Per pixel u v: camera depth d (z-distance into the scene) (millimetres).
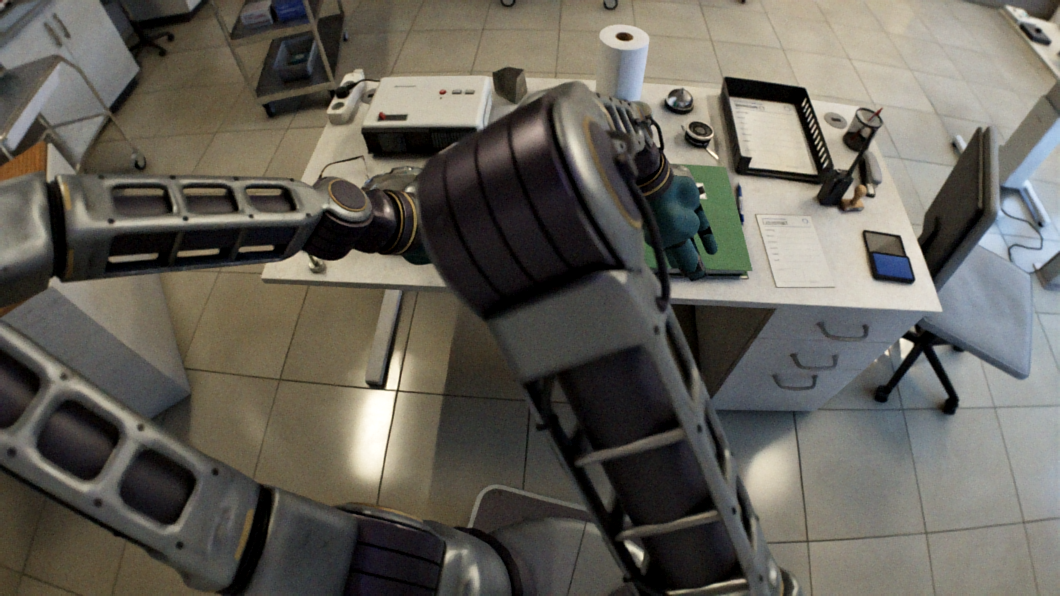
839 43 2981
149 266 426
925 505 1520
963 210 1180
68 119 2370
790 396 1588
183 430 1713
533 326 290
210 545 339
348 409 1765
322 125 2563
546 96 277
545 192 252
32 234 304
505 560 620
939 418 1682
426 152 1321
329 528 416
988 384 1740
